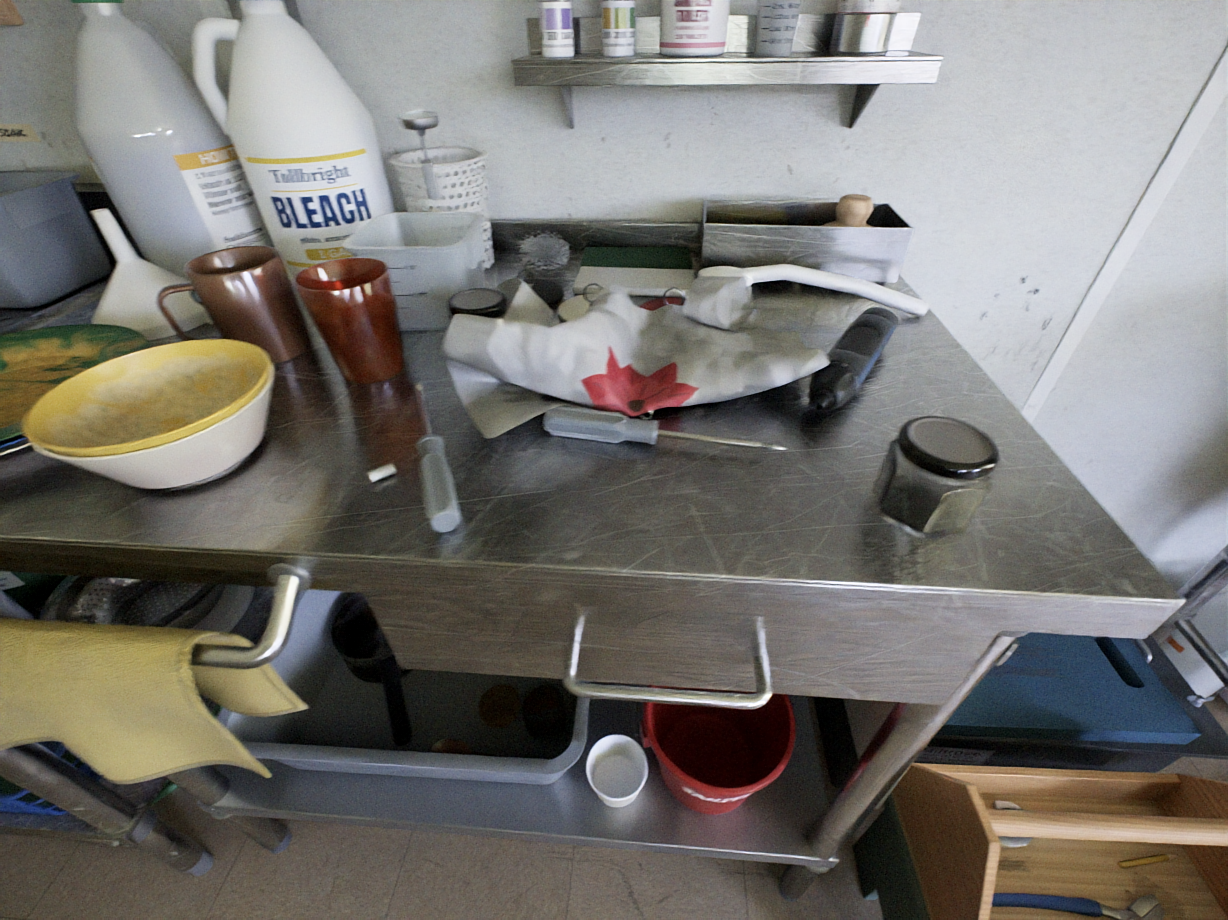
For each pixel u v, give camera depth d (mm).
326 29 675
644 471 411
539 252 720
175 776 753
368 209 660
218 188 654
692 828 791
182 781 764
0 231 650
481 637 412
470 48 676
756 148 721
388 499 391
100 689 355
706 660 408
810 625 370
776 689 427
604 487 398
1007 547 349
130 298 580
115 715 375
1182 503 1046
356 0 655
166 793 1053
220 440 381
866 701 769
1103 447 979
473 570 350
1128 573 332
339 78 613
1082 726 807
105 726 382
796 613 352
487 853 980
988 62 646
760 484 398
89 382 412
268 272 504
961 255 787
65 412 392
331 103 595
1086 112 669
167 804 1047
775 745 774
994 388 495
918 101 675
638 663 418
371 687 959
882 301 604
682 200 769
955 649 374
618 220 793
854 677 407
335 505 386
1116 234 754
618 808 812
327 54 692
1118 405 923
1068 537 355
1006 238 768
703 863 964
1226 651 1055
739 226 638
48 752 695
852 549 349
